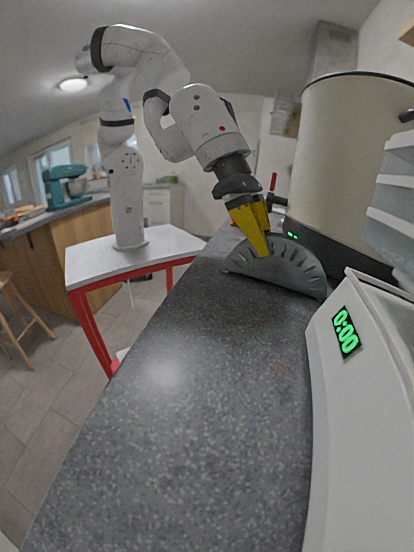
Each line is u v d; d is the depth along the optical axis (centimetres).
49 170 76.9
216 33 40.6
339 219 24.5
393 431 5.8
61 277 116.3
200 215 284.3
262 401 15.3
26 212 117.2
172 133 22.1
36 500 50.5
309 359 17.6
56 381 105.2
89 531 6.7
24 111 93.4
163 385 16.0
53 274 116.8
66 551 5.1
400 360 7.1
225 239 43.9
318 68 38.3
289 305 25.7
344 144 16.9
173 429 13.2
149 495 9.4
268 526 7.9
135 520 8.0
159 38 10.5
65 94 96.2
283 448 12.2
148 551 6.4
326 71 37.9
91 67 13.1
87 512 7.7
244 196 19.8
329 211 25.3
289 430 13.2
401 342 8.8
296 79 81.9
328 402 11.8
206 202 267.2
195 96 14.0
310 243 31.9
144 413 14.0
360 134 14.0
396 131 10.0
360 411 8.6
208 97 14.2
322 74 40.5
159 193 222.5
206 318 22.6
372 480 5.3
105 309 161.3
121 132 31.4
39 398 93.8
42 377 105.2
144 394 15.2
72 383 106.3
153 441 12.4
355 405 9.2
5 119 87.7
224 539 7.4
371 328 10.4
